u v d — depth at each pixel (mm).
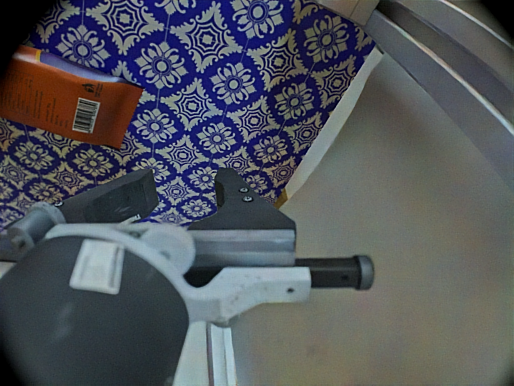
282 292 87
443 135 164
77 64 175
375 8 168
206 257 90
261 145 282
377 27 153
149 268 68
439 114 168
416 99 185
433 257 167
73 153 247
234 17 178
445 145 163
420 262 177
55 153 242
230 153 284
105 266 59
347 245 259
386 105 214
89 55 179
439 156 167
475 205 143
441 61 114
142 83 206
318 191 316
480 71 103
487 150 93
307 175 697
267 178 327
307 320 302
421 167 180
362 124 246
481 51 94
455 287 151
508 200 127
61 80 168
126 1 155
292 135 278
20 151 230
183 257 76
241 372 481
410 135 190
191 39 186
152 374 53
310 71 223
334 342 258
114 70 193
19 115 177
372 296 221
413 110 187
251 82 223
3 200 275
